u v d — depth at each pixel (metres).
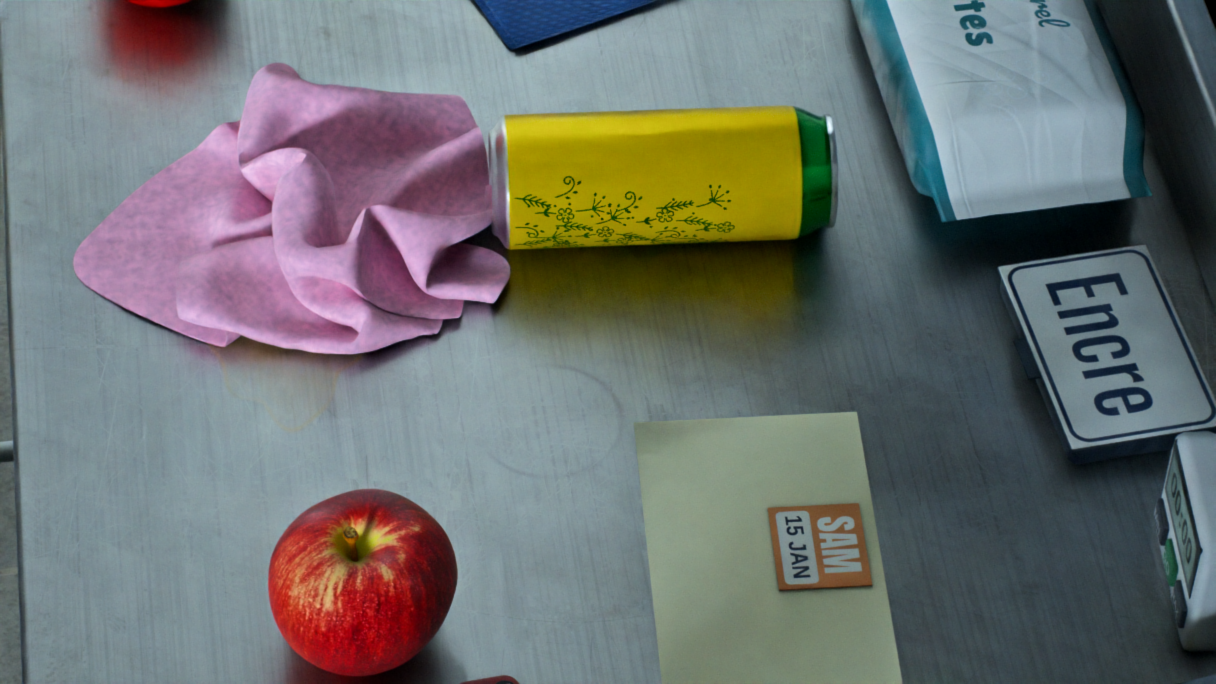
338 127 1.589
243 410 1.490
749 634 1.410
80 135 1.604
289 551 1.365
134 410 1.489
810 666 1.400
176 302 1.508
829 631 1.412
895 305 1.540
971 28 1.588
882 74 1.602
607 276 1.549
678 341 1.522
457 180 1.578
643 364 1.513
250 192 1.573
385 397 1.497
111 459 1.470
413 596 1.351
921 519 1.455
